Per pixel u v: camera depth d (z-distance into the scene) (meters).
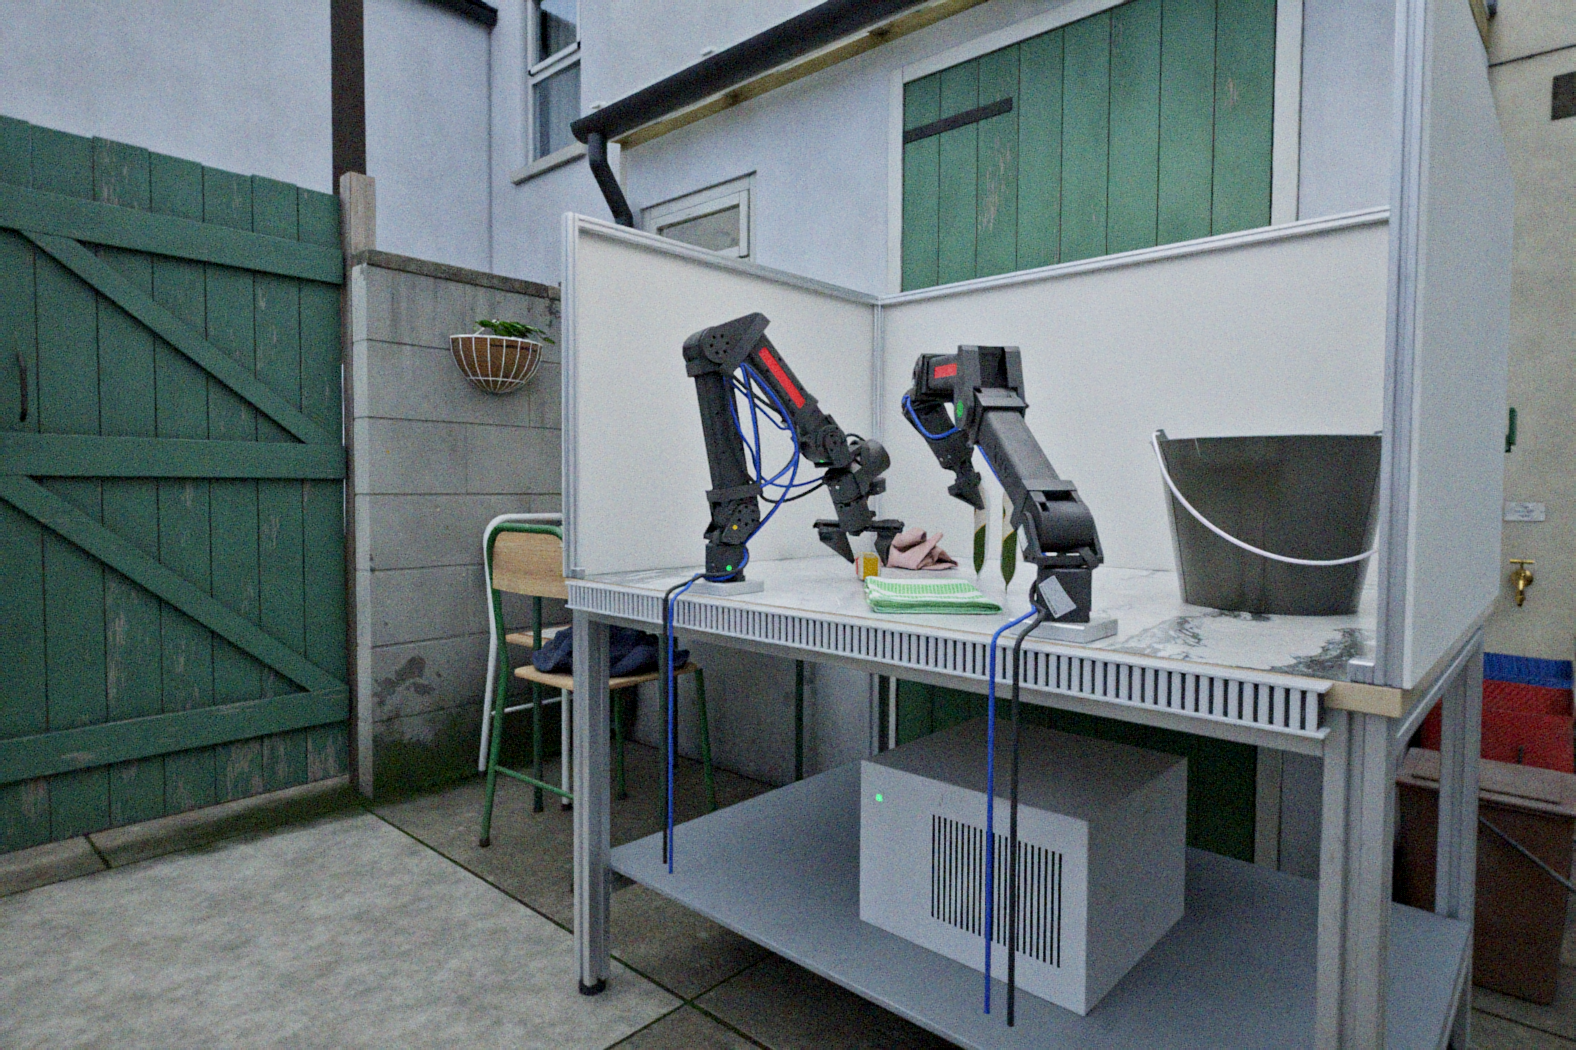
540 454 2.953
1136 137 1.922
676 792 2.649
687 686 2.977
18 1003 1.556
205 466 2.341
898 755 1.410
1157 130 1.892
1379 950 0.751
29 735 2.102
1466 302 0.934
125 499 2.231
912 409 1.460
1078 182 2.013
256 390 2.427
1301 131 1.712
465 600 2.771
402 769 2.632
